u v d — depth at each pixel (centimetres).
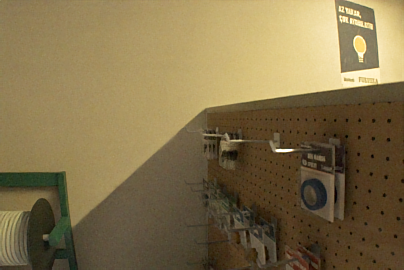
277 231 54.8
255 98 126.4
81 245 104.8
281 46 129.8
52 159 100.4
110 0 104.3
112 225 108.8
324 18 138.1
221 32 119.9
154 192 113.9
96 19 103.1
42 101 98.3
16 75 94.3
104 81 105.7
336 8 140.7
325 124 40.4
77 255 104.3
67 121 101.8
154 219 114.3
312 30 135.6
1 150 93.5
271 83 128.7
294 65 132.5
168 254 116.8
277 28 128.7
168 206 116.0
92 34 103.1
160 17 111.2
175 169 116.3
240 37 122.8
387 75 156.8
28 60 95.5
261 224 58.4
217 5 118.7
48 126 99.5
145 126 111.6
